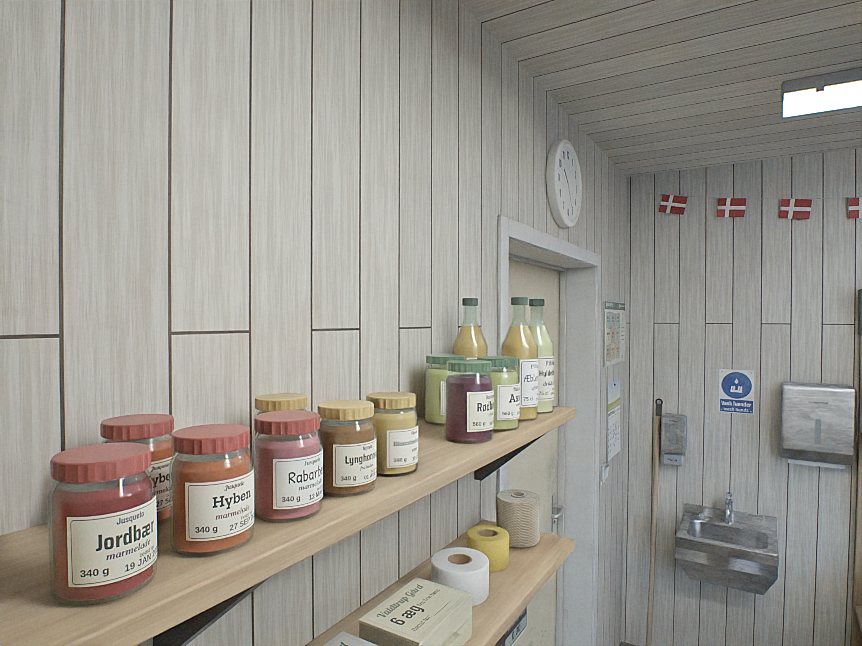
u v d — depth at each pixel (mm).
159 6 621
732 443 2555
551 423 1090
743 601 2533
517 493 1243
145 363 614
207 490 448
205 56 675
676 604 2693
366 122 954
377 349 989
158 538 489
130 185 597
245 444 479
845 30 1343
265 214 762
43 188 522
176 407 648
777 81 1649
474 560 987
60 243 536
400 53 1041
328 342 877
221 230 700
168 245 637
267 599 771
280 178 785
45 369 526
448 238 1209
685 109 1886
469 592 941
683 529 2440
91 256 562
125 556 380
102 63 567
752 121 1990
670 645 2709
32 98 512
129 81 593
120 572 377
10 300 500
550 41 1430
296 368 817
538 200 1692
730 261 2551
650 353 2750
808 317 2386
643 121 2007
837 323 2329
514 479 1943
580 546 2321
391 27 1015
